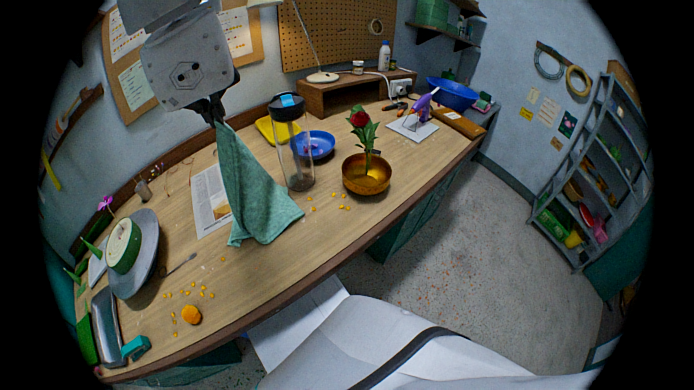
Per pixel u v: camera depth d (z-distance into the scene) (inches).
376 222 16.69
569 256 37.30
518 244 49.27
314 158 20.60
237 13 14.83
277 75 26.27
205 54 4.71
